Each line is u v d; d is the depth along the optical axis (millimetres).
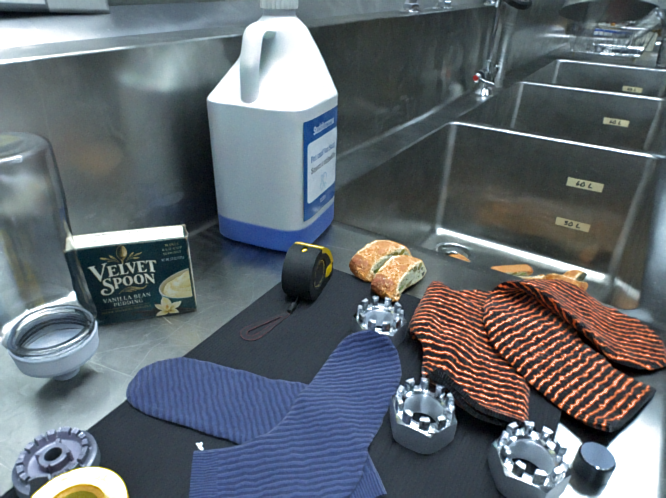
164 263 474
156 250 465
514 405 391
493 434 376
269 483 330
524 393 403
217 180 610
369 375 423
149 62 532
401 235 1146
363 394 404
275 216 594
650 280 582
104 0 583
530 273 1110
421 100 1213
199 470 339
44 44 503
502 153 1171
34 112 446
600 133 1631
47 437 350
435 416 383
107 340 468
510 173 1181
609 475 340
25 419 384
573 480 347
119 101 516
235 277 569
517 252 1244
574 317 467
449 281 571
